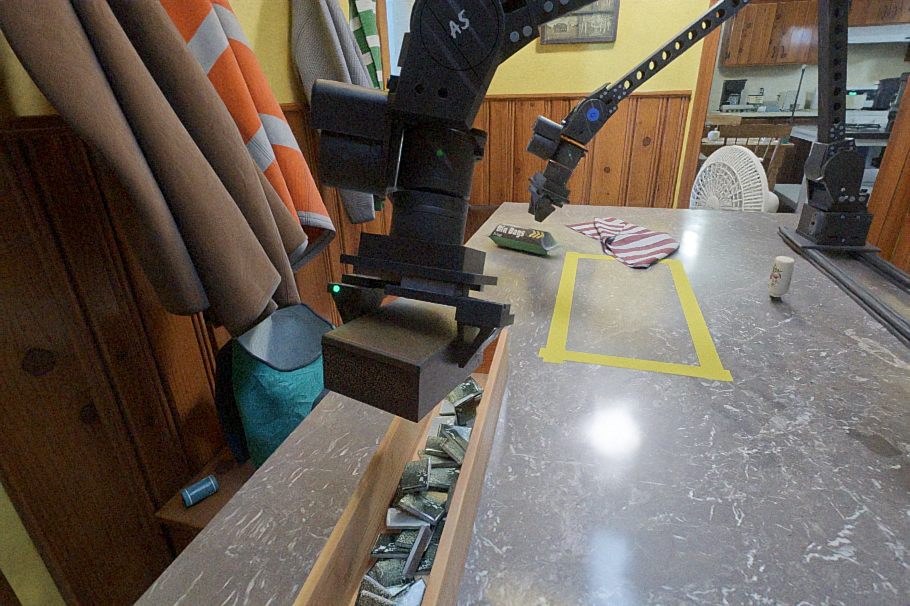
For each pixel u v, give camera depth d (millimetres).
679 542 380
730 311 765
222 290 676
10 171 657
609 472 451
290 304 792
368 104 318
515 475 450
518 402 555
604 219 1292
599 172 2448
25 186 677
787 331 699
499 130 2507
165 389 942
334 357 339
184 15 786
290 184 897
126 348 846
